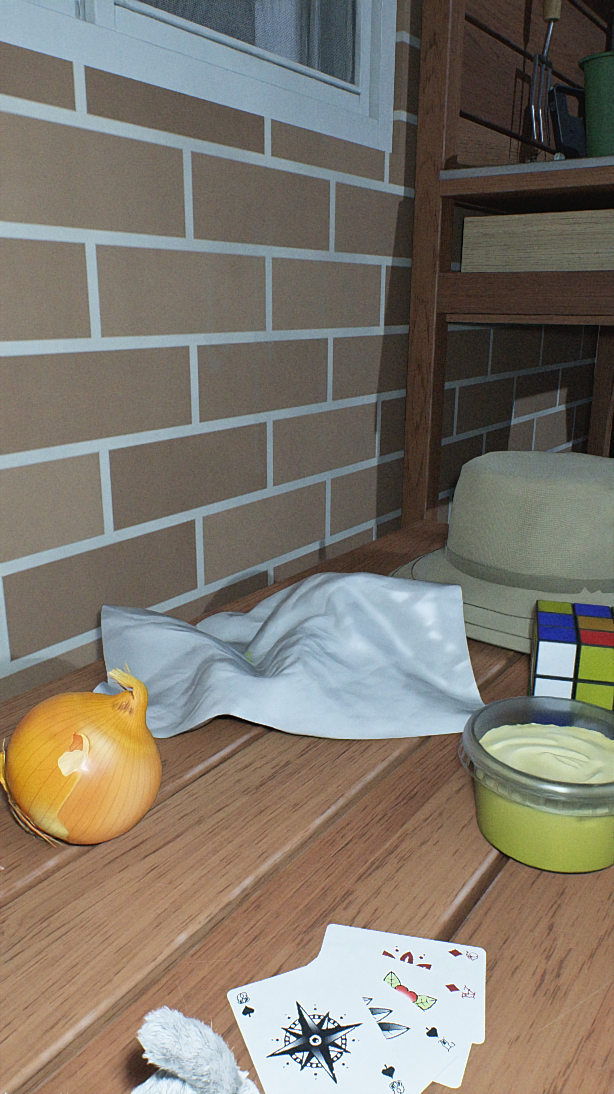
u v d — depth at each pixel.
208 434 0.843
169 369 0.782
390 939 0.359
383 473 1.152
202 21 0.776
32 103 0.619
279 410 0.933
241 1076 0.243
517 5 1.146
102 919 0.370
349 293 1.006
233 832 0.431
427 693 0.554
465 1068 0.299
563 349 1.665
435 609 0.583
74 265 0.675
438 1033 0.312
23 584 0.688
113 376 0.728
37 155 0.630
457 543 0.726
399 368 1.138
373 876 0.399
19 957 0.349
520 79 1.194
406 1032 0.313
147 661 0.578
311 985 0.333
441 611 0.582
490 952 0.353
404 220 1.081
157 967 0.348
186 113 0.744
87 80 0.654
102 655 0.775
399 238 1.079
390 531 1.199
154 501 0.796
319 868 0.404
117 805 0.394
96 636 0.765
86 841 0.402
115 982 0.336
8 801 0.436
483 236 1.072
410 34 1.017
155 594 0.820
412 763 0.497
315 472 1.014
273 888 0.390
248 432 0.894
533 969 0.344
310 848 0.419
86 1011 0.322
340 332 1.005
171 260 0.760
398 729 0.523
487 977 0.340
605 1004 0.327
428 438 1.135
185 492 0.830
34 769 0.388
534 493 0.663
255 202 0.840
